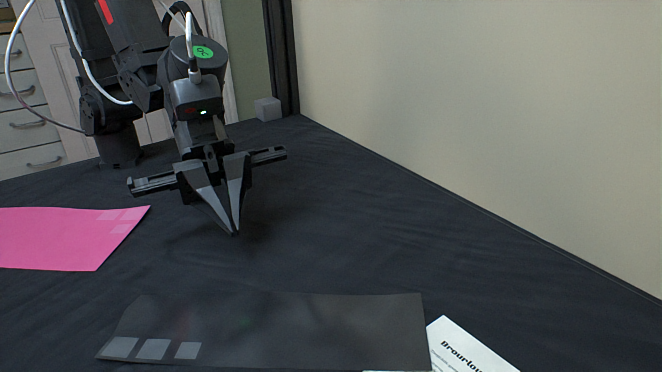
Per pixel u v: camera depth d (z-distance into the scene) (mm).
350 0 645
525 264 456
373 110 680
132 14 517
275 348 373
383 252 482
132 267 476
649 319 386
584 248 454
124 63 535
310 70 800
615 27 368
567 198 452
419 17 544
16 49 1925
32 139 2089
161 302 426
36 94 2029
